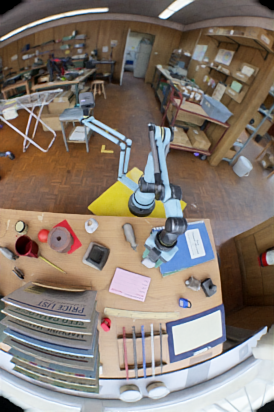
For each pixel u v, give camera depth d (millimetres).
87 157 1757
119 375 299
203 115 1425
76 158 1720
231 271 1336
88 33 2063
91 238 592
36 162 1585
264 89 866
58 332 259
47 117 1701
